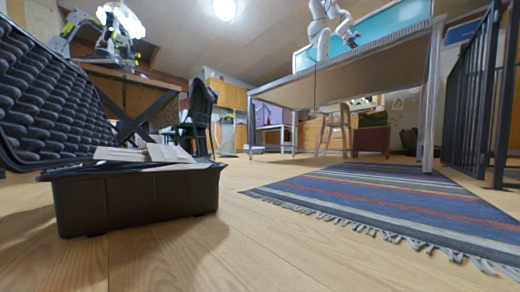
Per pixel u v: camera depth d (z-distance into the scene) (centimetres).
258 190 57.6
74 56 328.6
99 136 50.3
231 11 237.7
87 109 51.8
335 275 19.8
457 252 23.3
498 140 56.7
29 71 32.0
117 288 18.2
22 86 28.8
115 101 171.2
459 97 90.1
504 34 200.2
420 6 158.9
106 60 99.3
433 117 84.8
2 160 22.1
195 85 160.1
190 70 439.1
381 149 199.3
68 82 43.3
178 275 20.0
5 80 27.4
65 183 26.0
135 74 128.3
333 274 20.0
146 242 27.0
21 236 29.1
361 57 107.8
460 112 90.1
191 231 30.5
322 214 37.5
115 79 114.9
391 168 113.8
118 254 24.0
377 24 184.5
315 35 136.1
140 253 24.2
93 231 28.2
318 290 17.7
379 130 199.8
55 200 25.8
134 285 18.5
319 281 18.9
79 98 46.7
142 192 30.9
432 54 83.9
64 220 26.3
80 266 21.6
